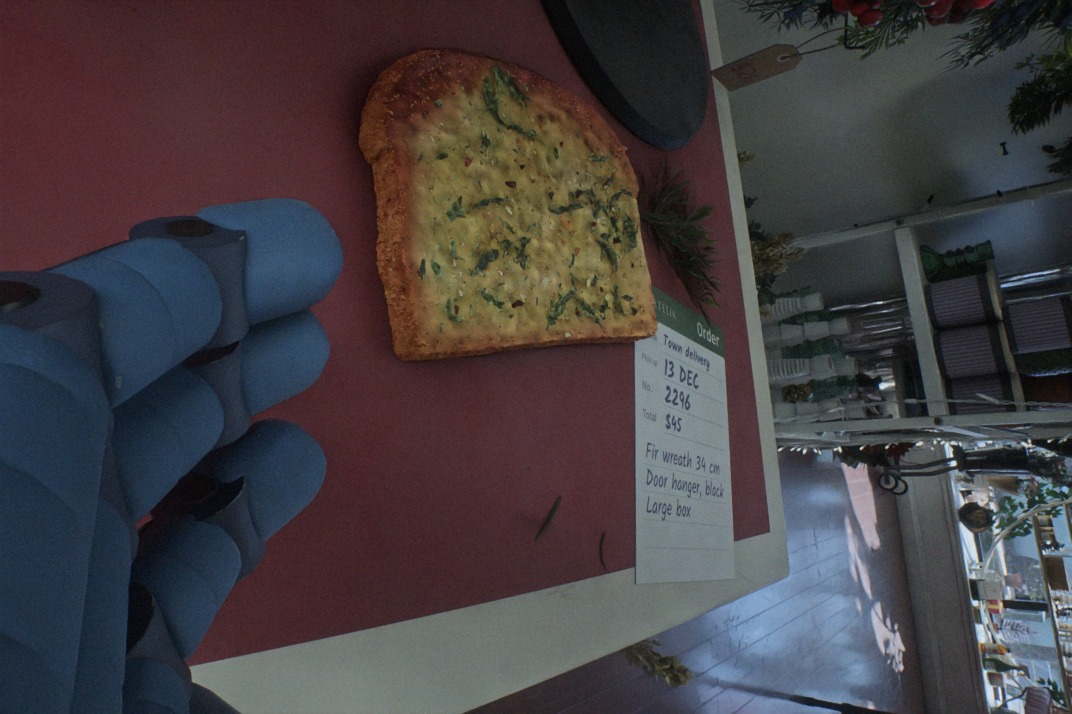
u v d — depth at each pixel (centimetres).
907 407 239.2
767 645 199.9
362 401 15.9
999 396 90.1
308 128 16.3
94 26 12.6
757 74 38.6
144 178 12.9
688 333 30.8
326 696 13.7
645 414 26.2
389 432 16.4
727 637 180.1
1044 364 95.9
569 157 22.0
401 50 19.4
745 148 90.2
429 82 18.0
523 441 20.2
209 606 6.7
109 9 12.9
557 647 19.6
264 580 13.2
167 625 6.2
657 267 29.7
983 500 380.3
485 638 17.5
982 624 341.7
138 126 12.9
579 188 22.1
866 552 308.4
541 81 21.6
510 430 19.9
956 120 82.8
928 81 74.1
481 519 18.2
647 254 29.2
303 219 7.2
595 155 23.0
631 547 23.7
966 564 352.2
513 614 18.4
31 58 11.6
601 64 27.4
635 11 30.1
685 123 33.3
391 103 16.8
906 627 346.2
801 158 93.3
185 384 6.8
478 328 17.6
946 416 91.3
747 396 35.2
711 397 31.4
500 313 18.2
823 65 71.2
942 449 367.4
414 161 17.1
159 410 6.4
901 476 371.5
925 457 374.9
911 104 79.0
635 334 22.6
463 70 19.0
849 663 259.2
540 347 21.8
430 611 16.2
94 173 12.1
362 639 14.6
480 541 18.0
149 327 5.0
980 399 91.8
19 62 11.4
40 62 11.7
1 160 11.0
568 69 27.1
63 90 11.9
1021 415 84.8
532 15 25.7
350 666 14.2
